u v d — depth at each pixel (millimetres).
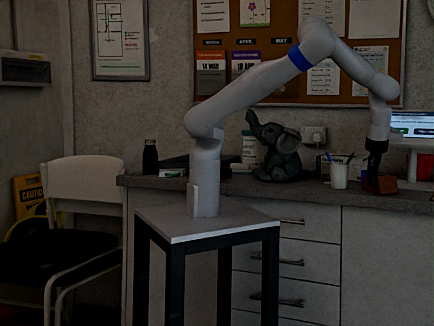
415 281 1500
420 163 1777
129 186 1806
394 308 1528
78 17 2458
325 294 1605
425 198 1473
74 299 2574
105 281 2502
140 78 2345
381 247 1530
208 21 2194
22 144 3583
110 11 2385
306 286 1627
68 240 2101
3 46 3431
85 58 2461
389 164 1963
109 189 2271
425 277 1489
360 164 1753
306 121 2076
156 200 1817
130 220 1862
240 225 1294
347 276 1575
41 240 2100
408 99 1921
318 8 2011
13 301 2831
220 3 2167
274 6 2080
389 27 1915
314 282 1618
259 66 1277
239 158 2201
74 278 2002
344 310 1586
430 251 1478
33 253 1983
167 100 2315
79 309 2553
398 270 1516
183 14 2254
